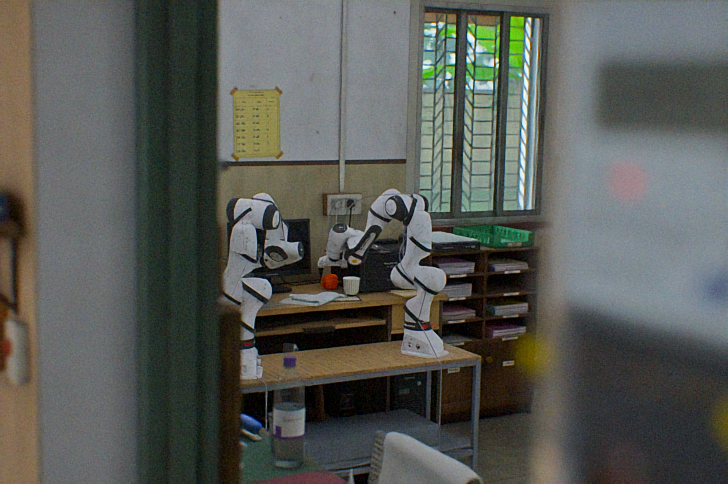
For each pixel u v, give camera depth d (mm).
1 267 1745
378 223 5220
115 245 1609
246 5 5522
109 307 1617
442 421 5950
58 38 1534
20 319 1635
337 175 5888
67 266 1579
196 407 1641
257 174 5664
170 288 1608
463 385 5937
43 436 1594
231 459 1792
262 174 5678
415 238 5037
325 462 4834
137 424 1654
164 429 1633
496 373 6034
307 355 5020
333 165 5869
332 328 5248
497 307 5981
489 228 6364
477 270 5955
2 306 1708
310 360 4929
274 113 5666
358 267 5489
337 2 5762
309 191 5820
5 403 1766
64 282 1580
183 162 1583
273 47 5620
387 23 5920
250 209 4578
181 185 1586
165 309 1611
